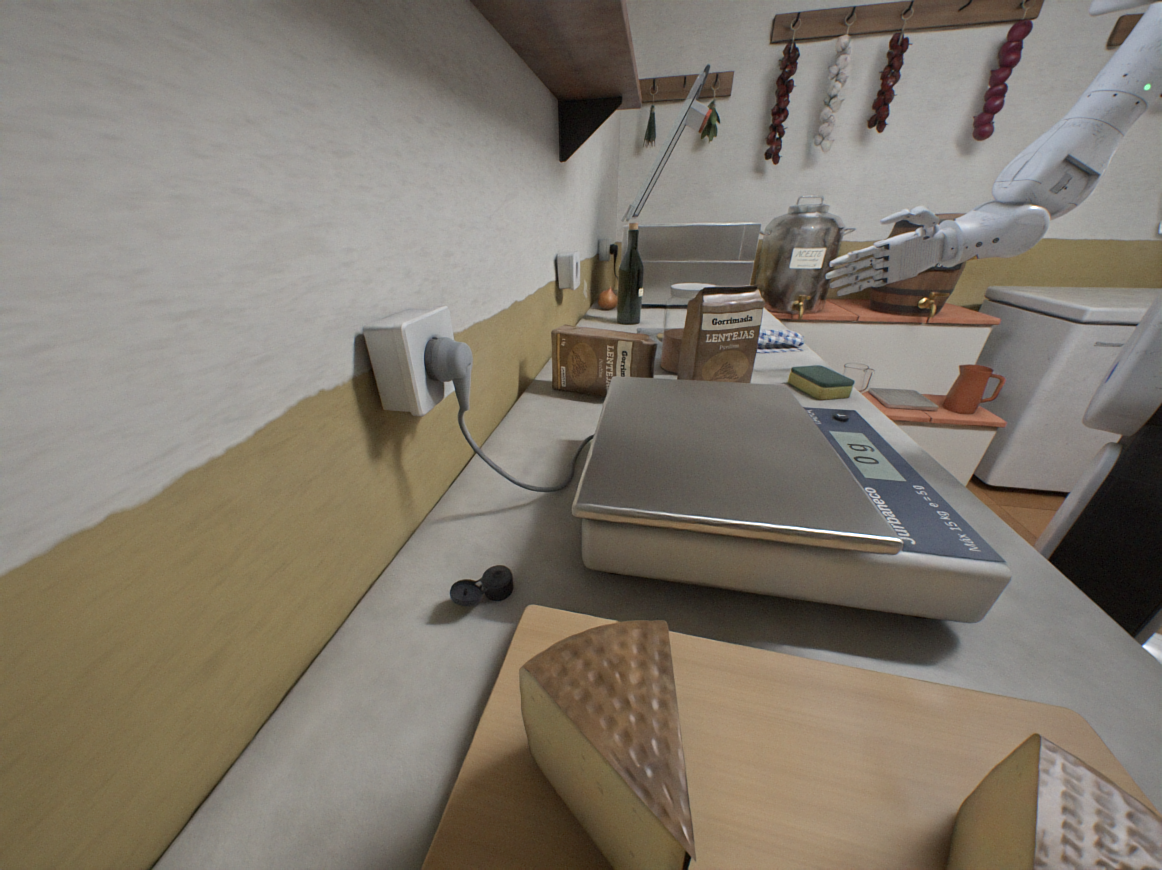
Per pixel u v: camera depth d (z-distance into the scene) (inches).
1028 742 6.77
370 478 14.64
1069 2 61.30
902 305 70.48
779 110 72.46
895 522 12.55
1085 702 10.51
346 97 12.07
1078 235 73.84
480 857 7.63
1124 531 20.86
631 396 19.63
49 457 6.58
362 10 12.37
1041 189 24.28
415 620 13.28
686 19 71.44
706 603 13.61
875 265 28.72
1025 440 68.62
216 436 9.20
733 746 9.15
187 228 8.27
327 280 11.97
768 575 12.44
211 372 8.98
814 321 74.35
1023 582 14.00
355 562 14.20
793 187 79.52
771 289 74.47
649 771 5.80
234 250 9.24
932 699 9.91
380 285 14.32
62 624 6.89
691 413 17.79
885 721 9.51
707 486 12.96
